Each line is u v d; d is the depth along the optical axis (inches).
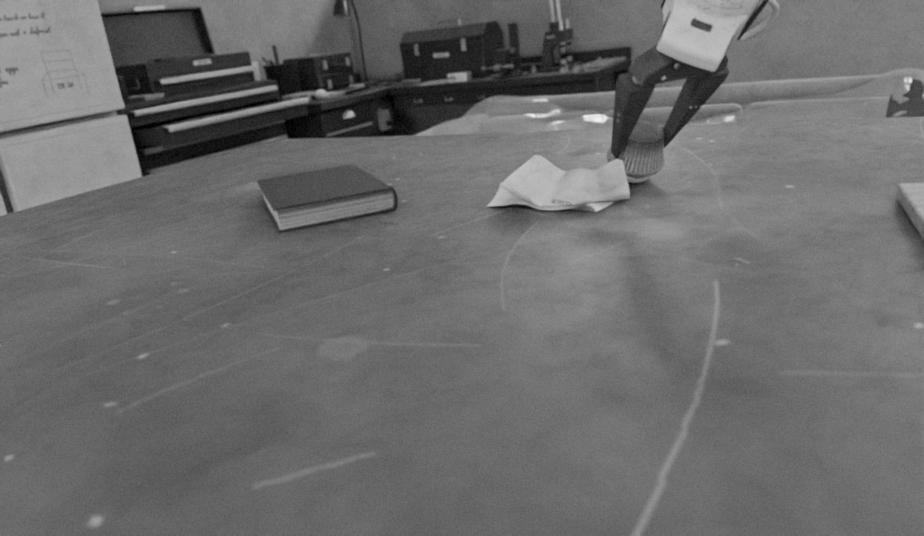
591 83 152.22
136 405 20.51
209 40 161.20
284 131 159.35
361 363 21.28
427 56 178.20
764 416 16.26
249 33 174.29
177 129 125.59
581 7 171.20
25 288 33.14
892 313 20.35
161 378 22.03
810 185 33.91
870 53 145.43
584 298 24.00
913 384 16.76
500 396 18.43
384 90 175.20
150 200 50.22
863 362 17.99
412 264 29.72
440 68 177.47
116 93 118.76
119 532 15.04
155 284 31.31
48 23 108.53
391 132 180.82
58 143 111.17
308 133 162.34
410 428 17.49
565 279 25.92
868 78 111.48
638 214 32.76
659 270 25.68
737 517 13.27
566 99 136.55
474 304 24.65
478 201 38.89
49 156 110.12
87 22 113.74
